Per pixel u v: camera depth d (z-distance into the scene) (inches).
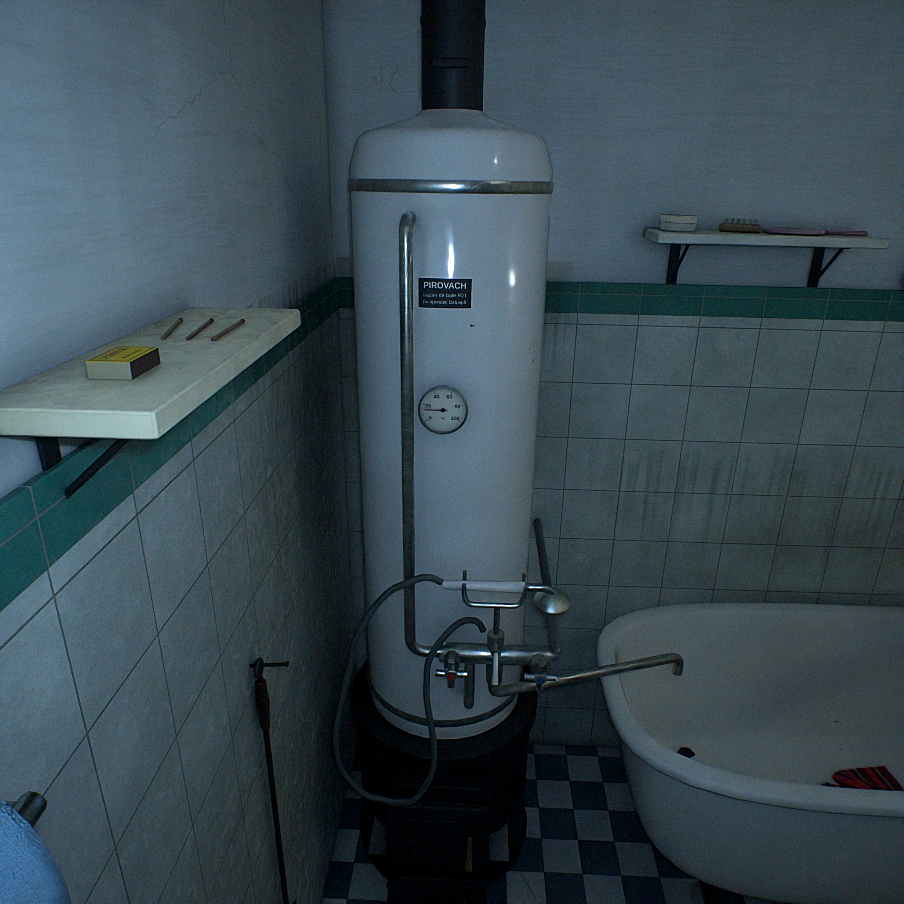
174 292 31.59
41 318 22.00
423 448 49.71
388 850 60.57
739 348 66.66
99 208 25.12
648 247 63.95
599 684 82.05
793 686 76.72
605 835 73.76
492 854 62.07
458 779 58.30
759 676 76.48
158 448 29.58
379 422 50.99
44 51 21.58
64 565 23.06
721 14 56.83
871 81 58.09
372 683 62.50
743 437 69.96
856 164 60.54
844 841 54.04
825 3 56.17
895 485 71.10
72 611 23.59
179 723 32.61
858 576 75.20
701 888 68.15
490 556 53.76
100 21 24.66
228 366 23.78
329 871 69.46
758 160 60.81
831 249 63.27
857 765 74.67
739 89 58.81
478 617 55.38
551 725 84.66
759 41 57.42
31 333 21.52
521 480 53.52
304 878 58.85
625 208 62.79
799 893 57.70
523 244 46.14
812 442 69.82
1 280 20.06
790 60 57.82
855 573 75.08
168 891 31.71
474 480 50.74
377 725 61.26
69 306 23.50
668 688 75.92
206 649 35.76
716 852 57.37
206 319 30.29
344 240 64.95
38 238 21.70
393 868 61.41
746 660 75.87
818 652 75.34
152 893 30.07
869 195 61.42
